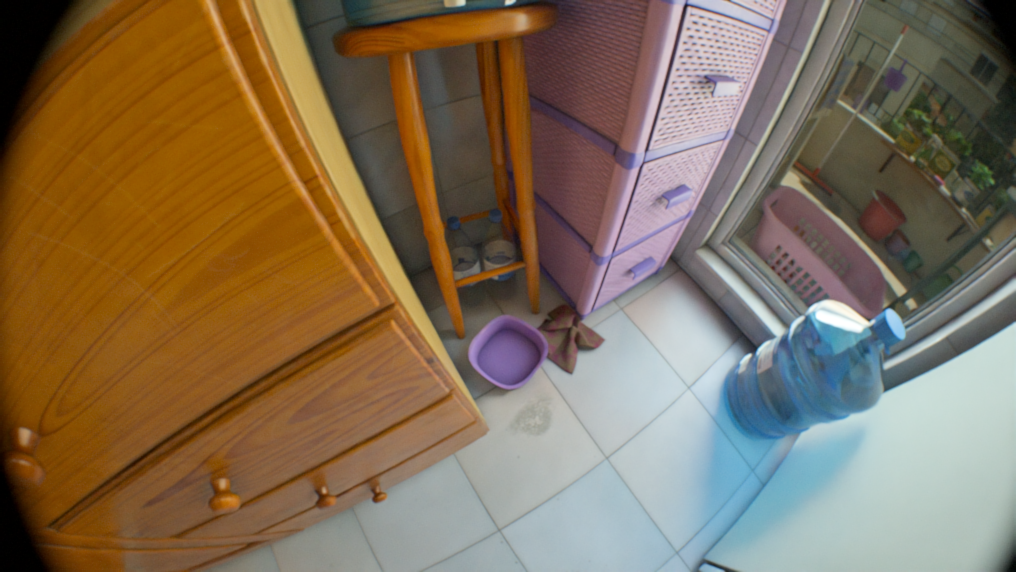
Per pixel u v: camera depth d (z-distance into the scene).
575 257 0.742
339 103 0.464
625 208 0.526
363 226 0.155
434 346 0.296
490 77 0.468
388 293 0.154
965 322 0.235
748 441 0.684
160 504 0.126
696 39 0.282
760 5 0.261
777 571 0.309
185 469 0.127
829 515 0.319
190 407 0.104
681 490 0.632
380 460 0.350
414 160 0.403
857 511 0.267
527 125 0.422
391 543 0.563
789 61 0.378
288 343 0.127
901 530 0.164
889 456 0.286
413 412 0.287
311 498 0.324
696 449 0.686
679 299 0.934
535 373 0.806
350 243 0.117
